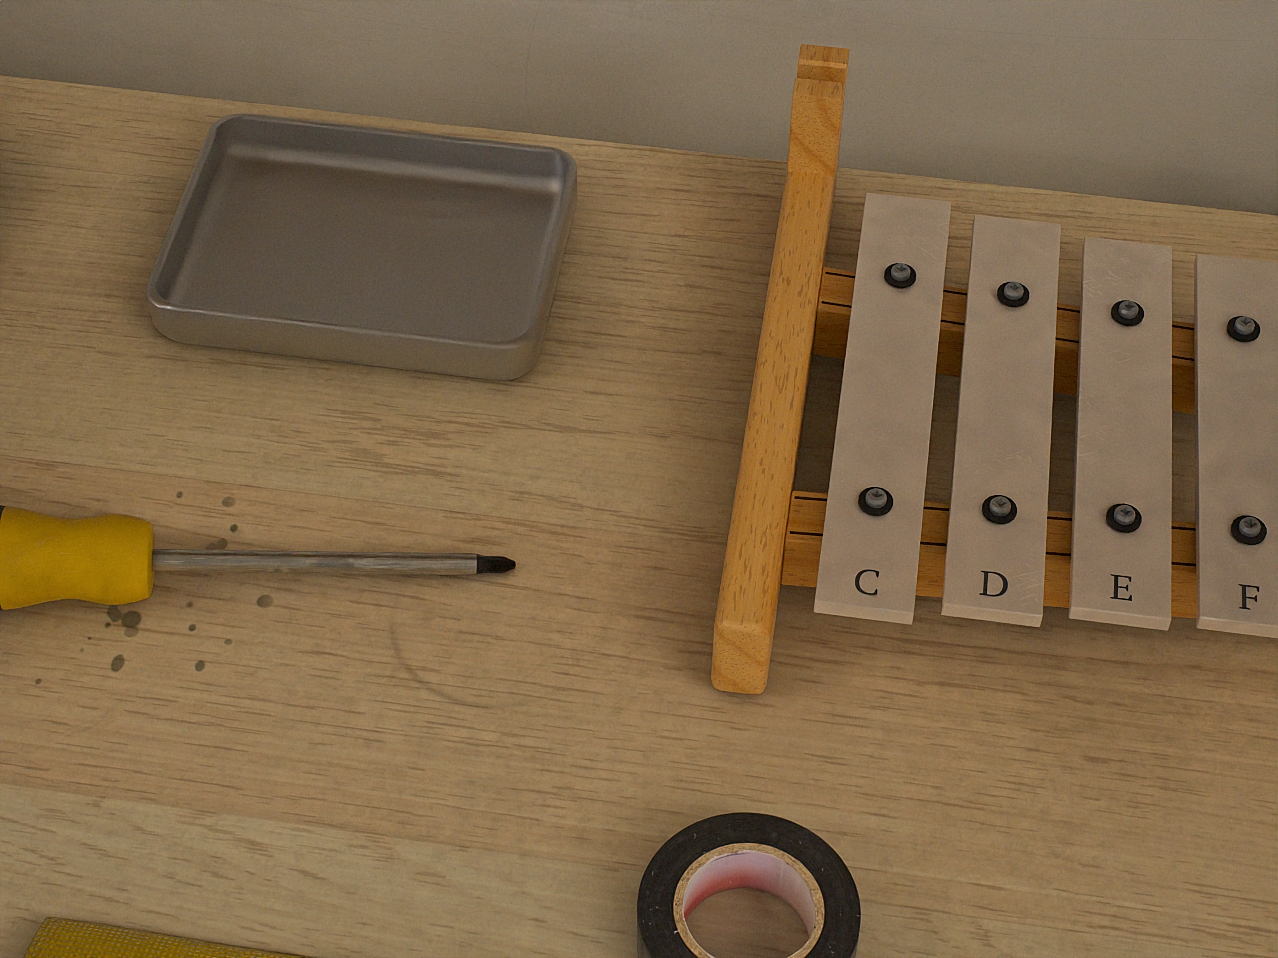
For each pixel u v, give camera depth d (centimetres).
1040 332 67.0
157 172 76.4
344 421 69.4
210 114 78.2
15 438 68.8
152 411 69.6
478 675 63.5
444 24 83.9
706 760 61.8
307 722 62.5
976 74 82.0
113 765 61.5
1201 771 61.8
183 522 66.9
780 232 70.1
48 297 72.6
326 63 86.2
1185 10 78.7
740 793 61.2
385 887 59.2
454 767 61.6
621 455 68.7
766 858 58.1
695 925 58.6
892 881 59.5
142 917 58.6
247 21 85.2
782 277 68.7
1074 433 69.4
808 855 57.9
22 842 60.0
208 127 77.8
